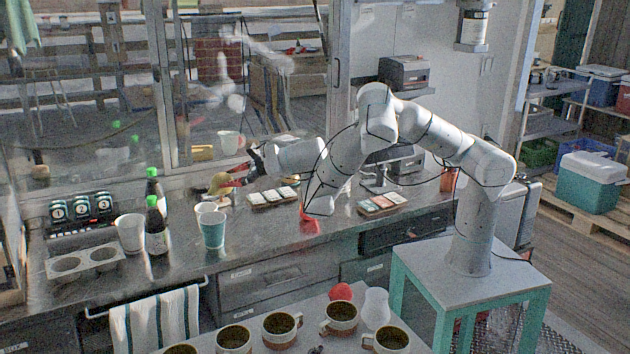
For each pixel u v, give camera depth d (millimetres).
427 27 2191
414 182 2080
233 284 1573
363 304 1612
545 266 3093
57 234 1590
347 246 1789
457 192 1998
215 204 1683
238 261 1549
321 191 1491
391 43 2128
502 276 1554
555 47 5038
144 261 1518
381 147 1307
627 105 4690
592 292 2861
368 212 1814
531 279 1542
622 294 2850
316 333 1485
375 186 2017
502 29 2418
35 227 1684
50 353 1356
